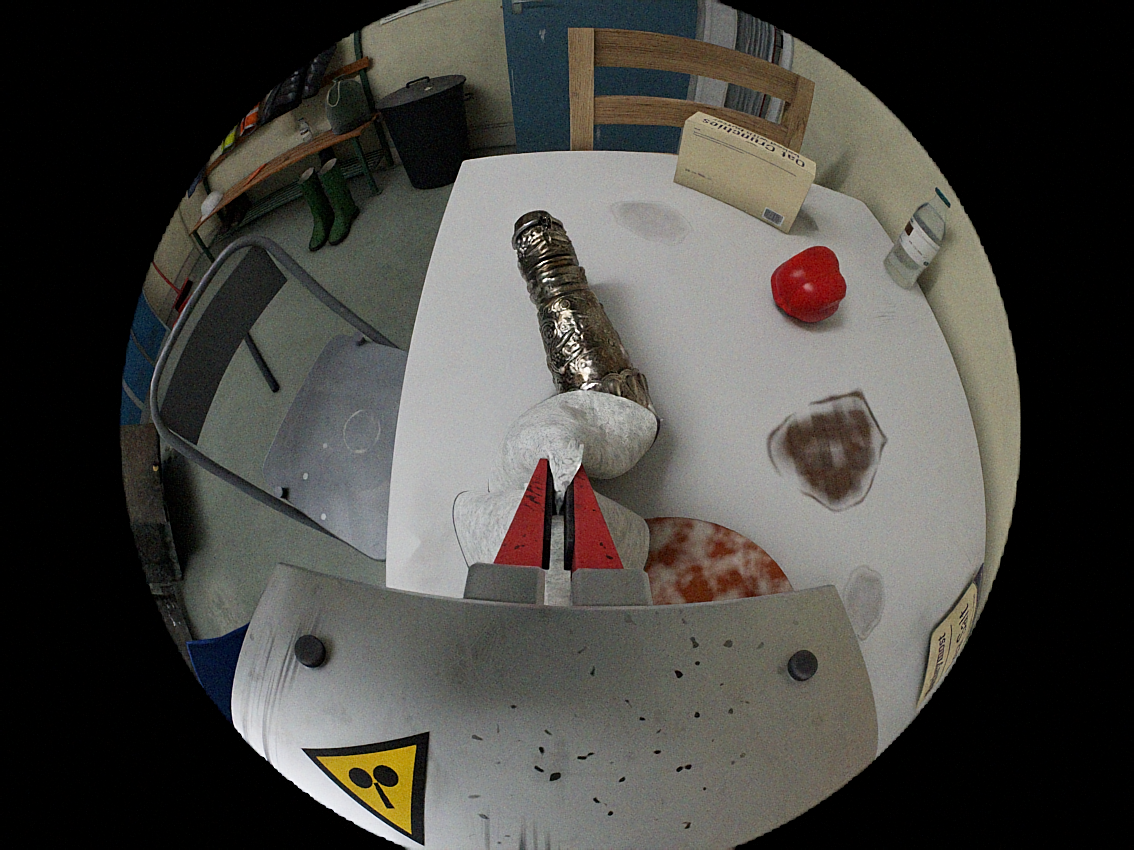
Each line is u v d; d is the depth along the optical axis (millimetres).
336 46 602
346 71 932
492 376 324
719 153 359
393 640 50
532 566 82
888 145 318
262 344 1250
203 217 1186
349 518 546
